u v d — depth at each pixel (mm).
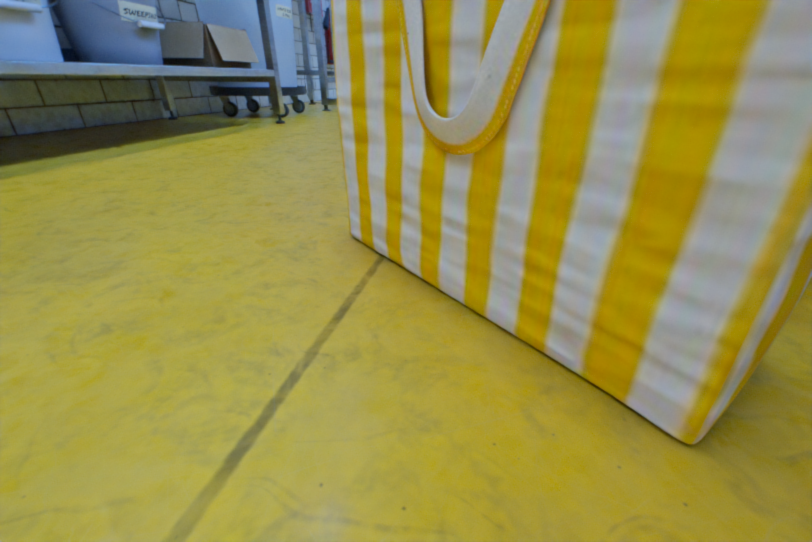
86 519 186
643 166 197
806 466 215
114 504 193
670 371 217
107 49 1088
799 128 151
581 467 214
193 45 1314
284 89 1914
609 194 216
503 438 230
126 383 268
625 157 204
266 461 215
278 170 875
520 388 267
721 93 164
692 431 216
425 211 358
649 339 220
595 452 222
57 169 862
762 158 162
